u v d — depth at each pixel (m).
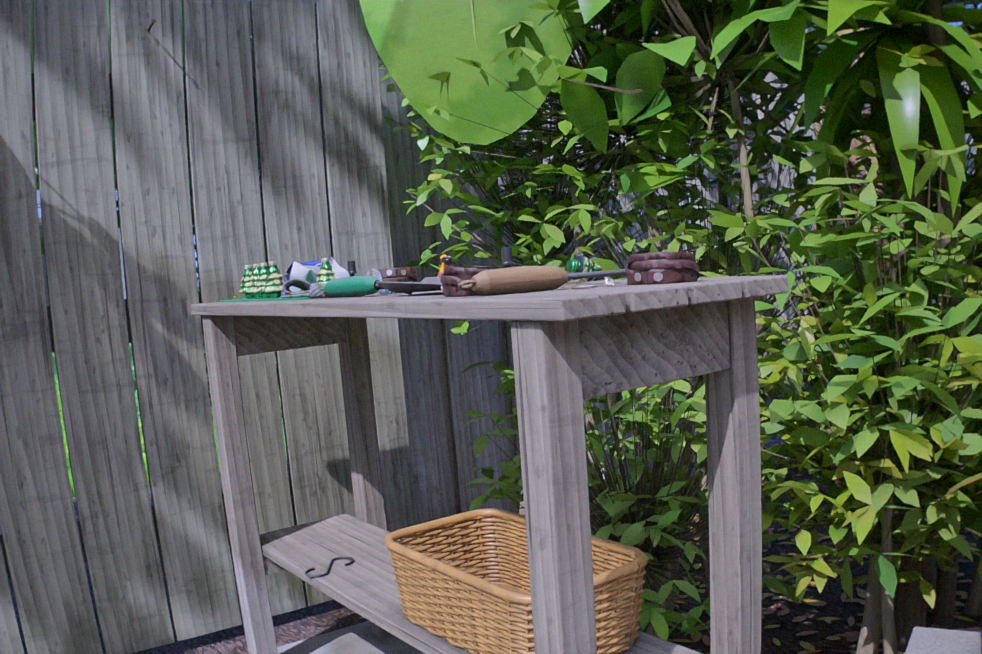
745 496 0.935
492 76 1.548
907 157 1.208
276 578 1.758
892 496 1.234
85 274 1.508
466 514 1.256
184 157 1.610
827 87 1.209
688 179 1.581
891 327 1.175
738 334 0.914
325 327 1.591
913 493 1.121
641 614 1.200
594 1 1.355
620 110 1.469
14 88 1.406
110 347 1.542
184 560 1.639
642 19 1.409
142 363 1.580
